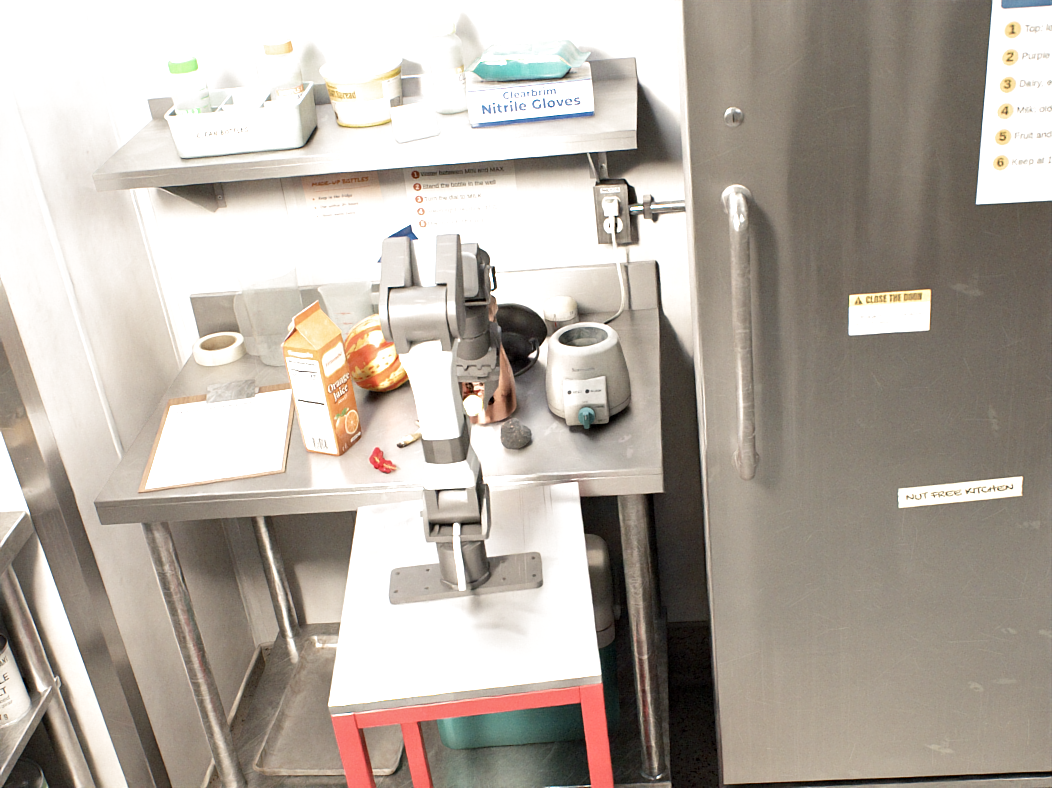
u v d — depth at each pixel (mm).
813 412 1729
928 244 1606
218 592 2710
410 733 2101
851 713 1985
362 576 1762
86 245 2199
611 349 2063
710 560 1885
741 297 1588
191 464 2107
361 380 2225
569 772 2377
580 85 2068
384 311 1517
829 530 1821
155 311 2471
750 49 1498
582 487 1993
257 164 2064
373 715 1555
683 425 2615
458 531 1680
